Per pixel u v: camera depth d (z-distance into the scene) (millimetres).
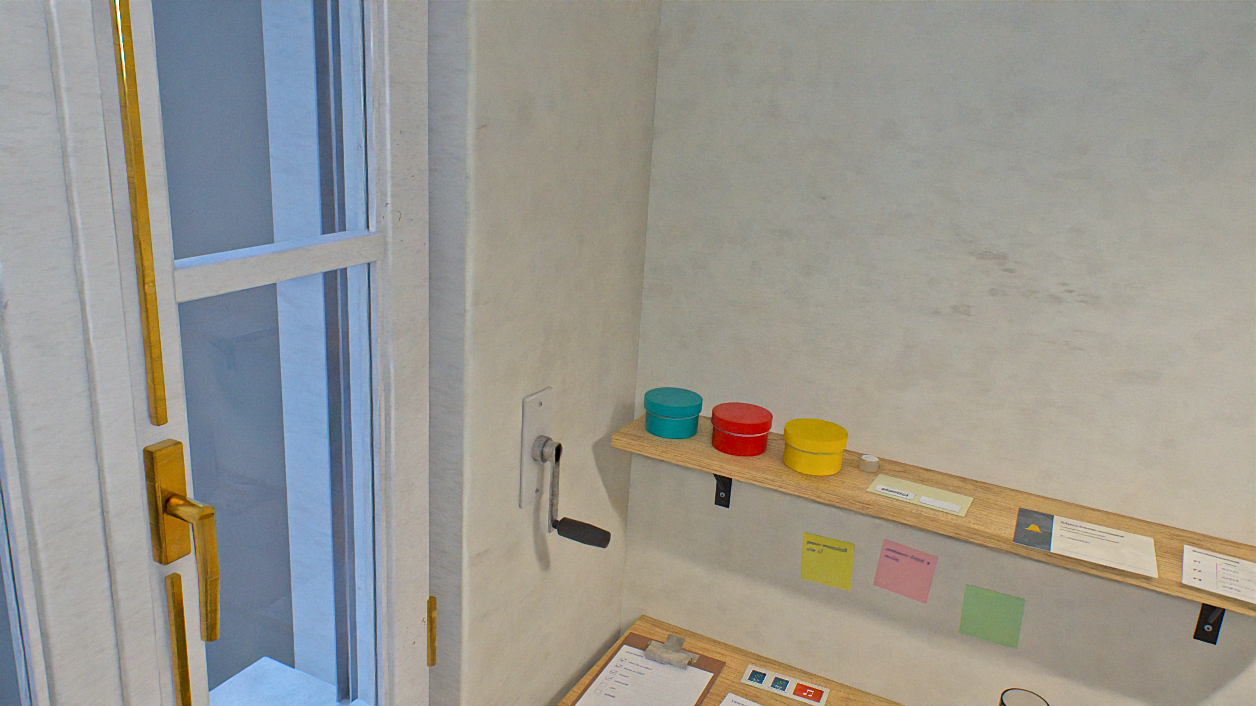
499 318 1089
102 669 740
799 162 1263
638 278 1398
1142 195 1089
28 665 703
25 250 626
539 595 1308
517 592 1251
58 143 632
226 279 781
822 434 1238
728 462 1256
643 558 1535
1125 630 1212
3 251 614
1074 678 1257
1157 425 1139
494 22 977
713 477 1439
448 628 1166
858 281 1264
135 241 688
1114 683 1235
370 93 897
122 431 702
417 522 1069
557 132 1124
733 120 1291
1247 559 1087
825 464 1228
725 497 1433
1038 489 1220
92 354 671
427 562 1102
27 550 678
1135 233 1101
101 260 662
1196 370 1106
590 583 1451
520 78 1036
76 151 633
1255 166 1034
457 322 1046
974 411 1234
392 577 1053
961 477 1258
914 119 1183
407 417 1017
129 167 672
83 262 652
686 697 1358
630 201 1327
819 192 1260
